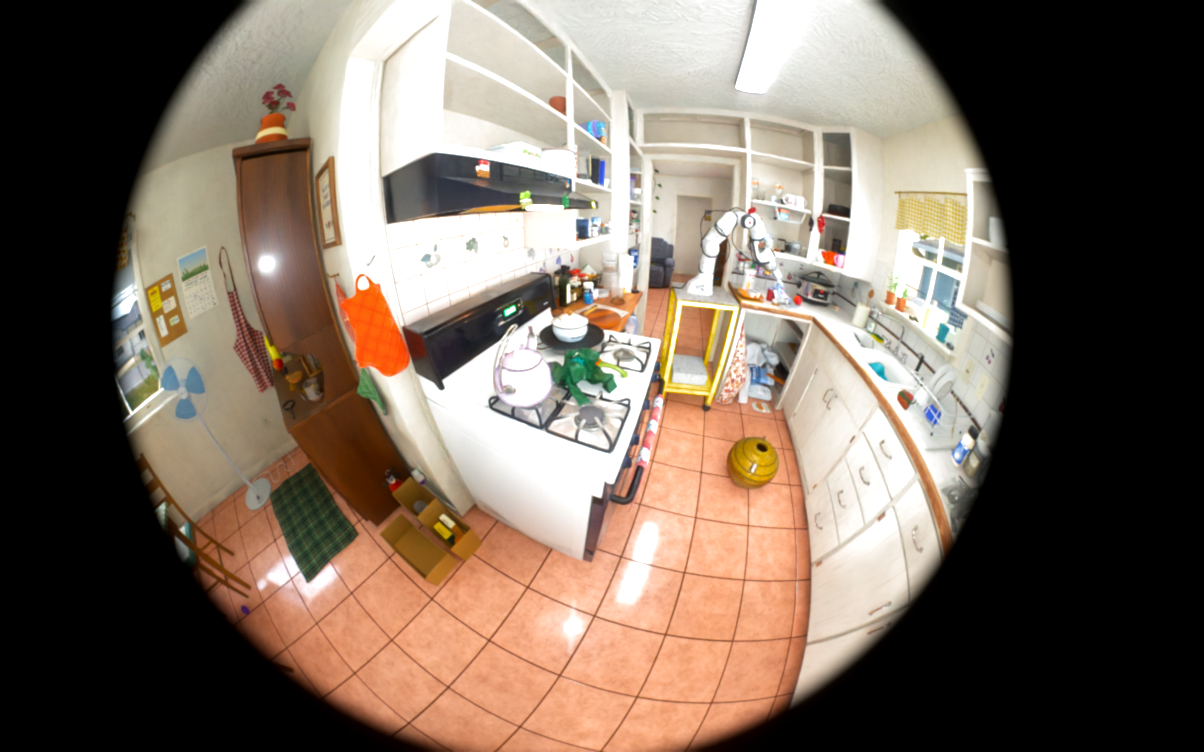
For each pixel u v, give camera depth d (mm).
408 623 473
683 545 908
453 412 762
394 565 745
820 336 1218
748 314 2156
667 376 1818
